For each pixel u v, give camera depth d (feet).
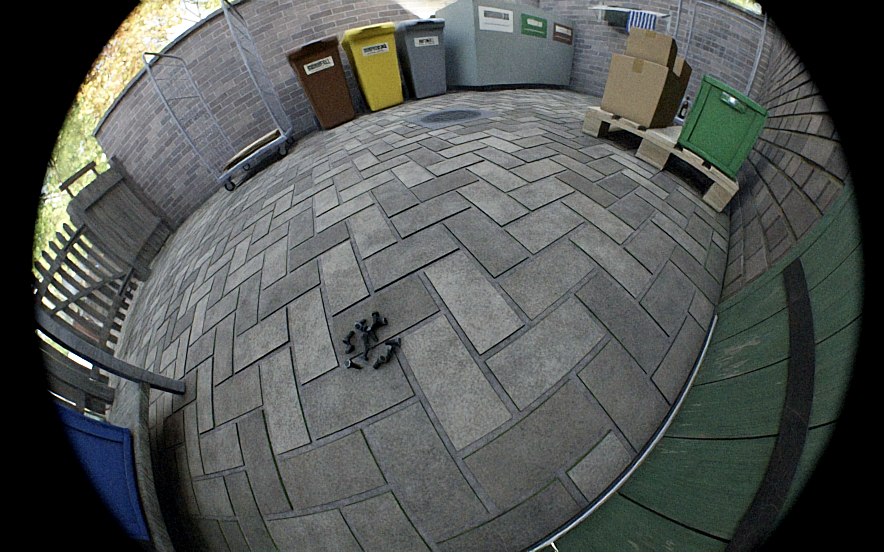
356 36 3.080
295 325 1.140
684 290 0.927
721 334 0.594
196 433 0.640
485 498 0.570
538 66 5.482
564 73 6.066
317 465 0.662
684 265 1.029
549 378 0.829
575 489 0.523
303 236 1.684
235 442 0.672
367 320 1.112
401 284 1.227
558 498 0.510
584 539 0.298
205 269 1.778
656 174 1.816
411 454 0.707
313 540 0.401
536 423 0.727
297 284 1.345
